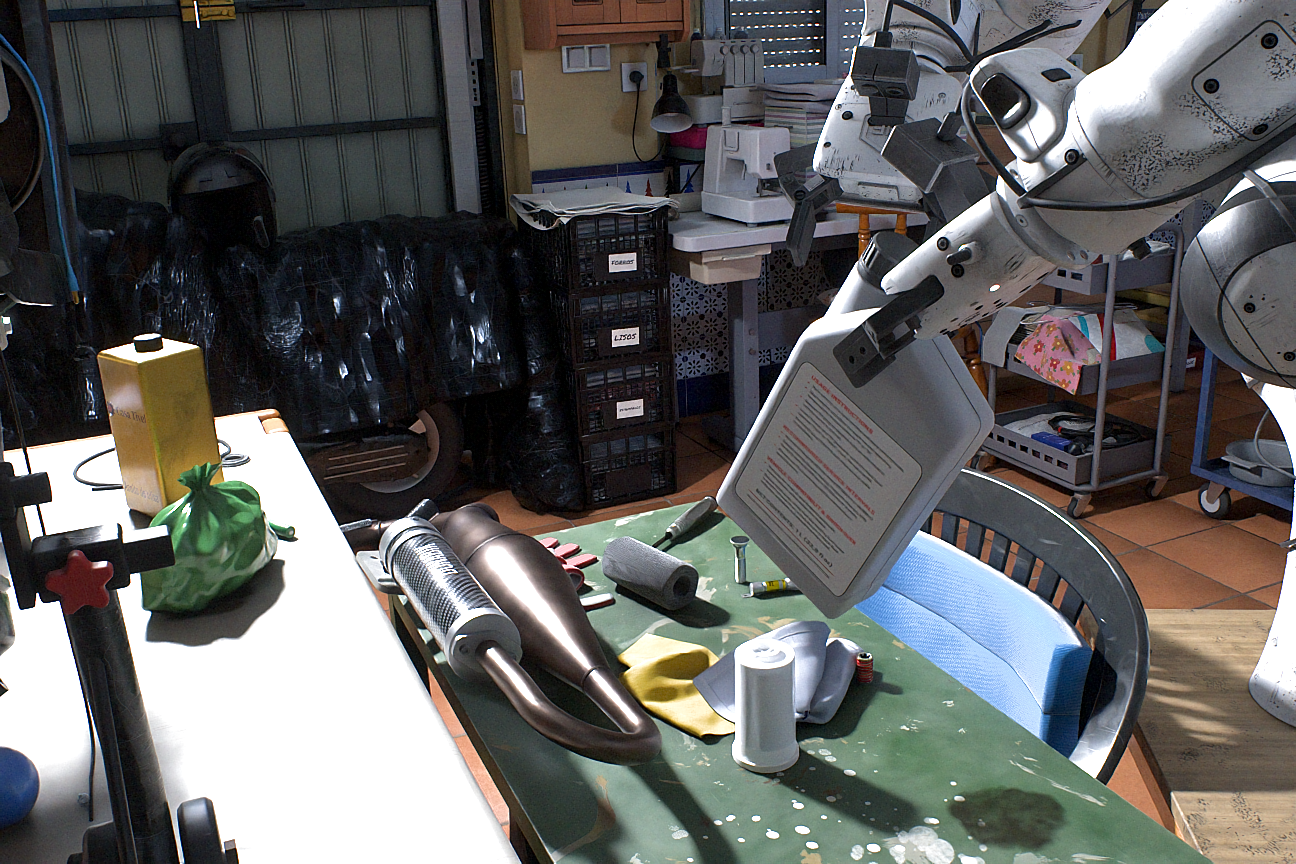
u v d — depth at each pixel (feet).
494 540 3.891
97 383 8.232
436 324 10.050
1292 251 1.622
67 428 8.698
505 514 11.033
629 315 10.615
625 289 10.512
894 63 2.652
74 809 2.789
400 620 4.484
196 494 3.833
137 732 2.141
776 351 13.883
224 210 10.012
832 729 3.339
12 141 3.677
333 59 11.136
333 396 9.683
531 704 2.832
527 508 11.115
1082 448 10.324
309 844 2.637
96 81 10.375
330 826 2.697
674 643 3.843
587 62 11.491
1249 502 10.535
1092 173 1.987
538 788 3.132
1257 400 13.313
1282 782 3.221
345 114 11.347
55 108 3.512
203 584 3.694
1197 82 1.810
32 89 2.562
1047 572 3.785
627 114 11.845
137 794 2.213
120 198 8.821
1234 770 3.285
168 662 3.464
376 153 11.551
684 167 12.731
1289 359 1.685
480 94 11.843
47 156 3.503
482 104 11.838
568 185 11.765
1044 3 2.891
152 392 4.322
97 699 1.987
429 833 2.660
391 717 3.133
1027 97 2.070
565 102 11.545
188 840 2.283
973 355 11.474
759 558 4.450
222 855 2.388
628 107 11.828
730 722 3.387
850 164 2.854
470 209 11.875
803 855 2.829
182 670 3.416
